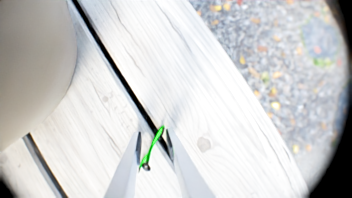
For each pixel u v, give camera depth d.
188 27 0.160
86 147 0.137
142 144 0.140
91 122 0.141
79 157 0.135
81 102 0.143
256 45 1.056
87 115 0.141
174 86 0.150
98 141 0.139
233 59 1.034
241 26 1.075
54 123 0.138
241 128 0.148
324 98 1.036
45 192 0.128
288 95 1.017
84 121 0.140
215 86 0.152
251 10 1.100
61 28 0.090
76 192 0.130
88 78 0.146
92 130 0.140
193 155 0.142
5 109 0.054
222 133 0.146
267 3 1.120
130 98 0.149
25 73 0.060
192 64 0.154
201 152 0.142
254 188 0.140
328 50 1.090
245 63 1.032
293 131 0.981
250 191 0.139
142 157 0.139
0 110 0.051
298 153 0.962
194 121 0.146
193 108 0.148
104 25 0.155
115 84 0.147
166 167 0.139
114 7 0.159
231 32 1.056
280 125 0.984
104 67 0.149
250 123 0.149
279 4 1.128
